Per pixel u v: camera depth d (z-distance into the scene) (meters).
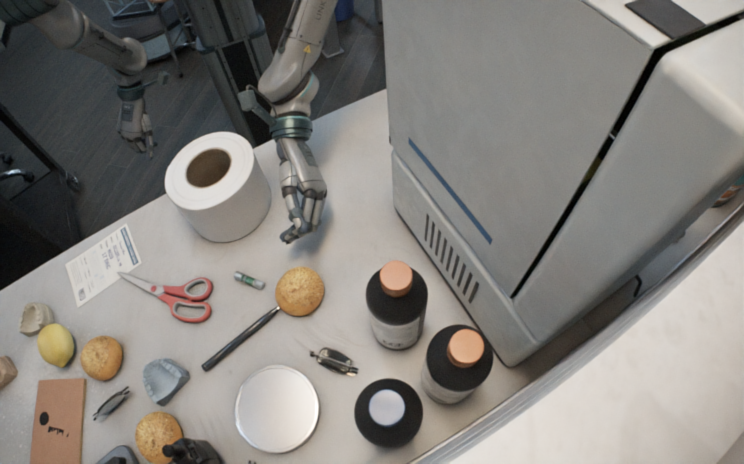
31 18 0.439
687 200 0.174
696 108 0.146
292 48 0.541
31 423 0.526
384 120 0.776
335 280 0.623
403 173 0.544
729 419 0.115
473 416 0.515
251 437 0.500
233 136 0.638
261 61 1.126
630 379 0.127
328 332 0.584
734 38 0.154
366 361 0.561
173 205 0.713
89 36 0.559
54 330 0.548
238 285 0.628
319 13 0.527
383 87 2.005
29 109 2.246
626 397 0.124
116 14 2.074
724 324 0.132
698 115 0.146
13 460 0.496
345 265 0.634
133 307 0.619
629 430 0.119
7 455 0.499
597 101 0.200
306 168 0.567
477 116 0.319
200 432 0.521
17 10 0.409
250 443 0.496
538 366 0.540
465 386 0.402
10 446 0.506
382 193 0.694
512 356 0.489
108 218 1.732
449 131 0.375
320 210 0.592
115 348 0.563
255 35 1.045
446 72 0.327
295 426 0.505
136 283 0.630
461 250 0.486
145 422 0.498
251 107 0.515
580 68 0.199
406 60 0.379
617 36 0.167
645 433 0.117
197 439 0.487
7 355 0.584
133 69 0.741
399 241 0.648
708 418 0.117
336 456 0.501
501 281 0.427
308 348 0.574
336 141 0.757
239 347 0.580
